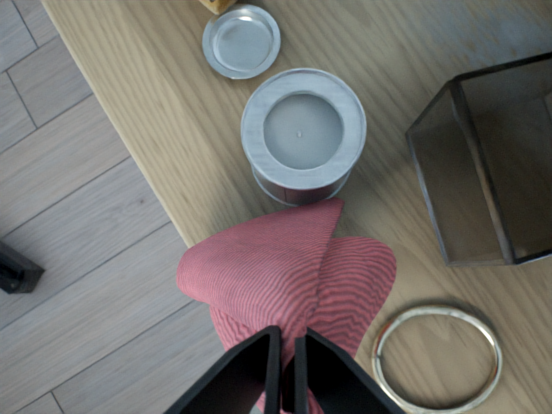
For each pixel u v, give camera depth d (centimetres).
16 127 114.3
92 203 111.2
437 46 27.1
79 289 109.1
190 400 9.4
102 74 27.8
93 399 106.1
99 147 112.7
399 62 27.1
